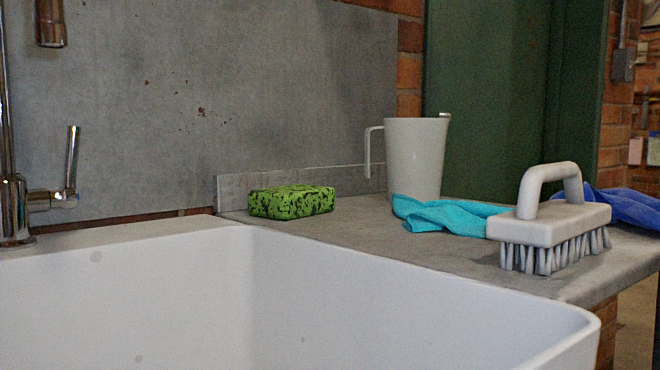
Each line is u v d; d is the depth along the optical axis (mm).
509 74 1725
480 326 480
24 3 646
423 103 1182
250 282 740
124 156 742
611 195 760
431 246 622
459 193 1598
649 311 2901
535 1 1789
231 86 847
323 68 974
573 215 536
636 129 5573
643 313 2870
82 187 709
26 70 653
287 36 912
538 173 518
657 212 687
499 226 518
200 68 807
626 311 2895
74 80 690
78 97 695
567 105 1864
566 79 1860
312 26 947
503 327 464
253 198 800
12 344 563
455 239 660
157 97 766
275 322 703
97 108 712
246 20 854
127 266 641
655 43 5394
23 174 661
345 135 1028
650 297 3132
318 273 639
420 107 1186
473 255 581
